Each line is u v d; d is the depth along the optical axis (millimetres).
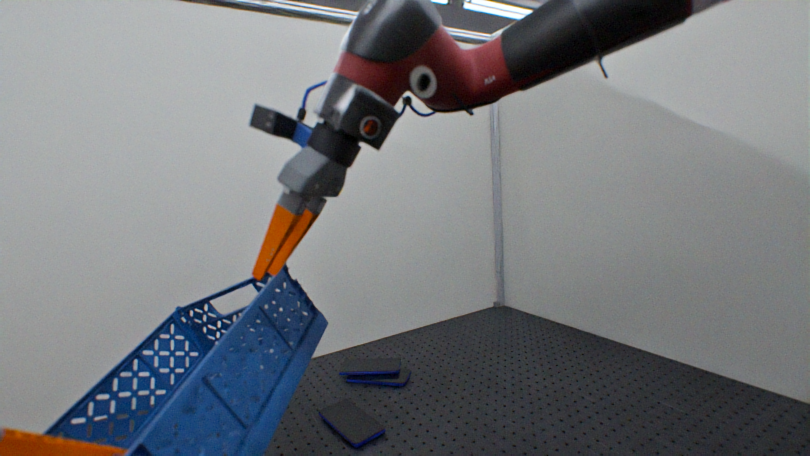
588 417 777
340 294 1153
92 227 852
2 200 778
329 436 768
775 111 765
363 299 1192
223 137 969
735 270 849
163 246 921
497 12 2868
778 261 786
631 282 1046
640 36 433
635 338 1054
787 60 742
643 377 906
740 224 832
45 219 813
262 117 436
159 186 909
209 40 940
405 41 424
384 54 424
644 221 1000
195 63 929
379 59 425
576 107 1125
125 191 877
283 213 466
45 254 816
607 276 1103
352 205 1153
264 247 483
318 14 1051
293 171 436
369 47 423
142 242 900
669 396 826
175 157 921
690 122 889
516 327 1249
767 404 778
